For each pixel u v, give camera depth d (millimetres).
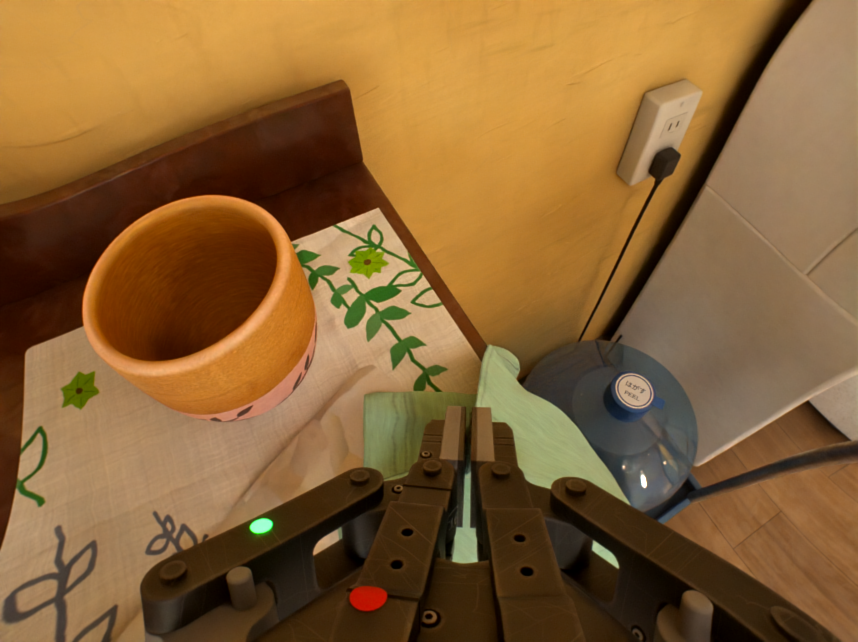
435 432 153
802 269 585
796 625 75
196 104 288
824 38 468
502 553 88
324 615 79
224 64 278
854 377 938
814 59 479
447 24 333
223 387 182
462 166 453
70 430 238
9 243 256
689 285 796
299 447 225
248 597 87
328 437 225
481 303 699
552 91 436
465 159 448
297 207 323
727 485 727
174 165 276
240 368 179
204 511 215
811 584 893
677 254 792
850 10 452
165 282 229
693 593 81
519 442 195
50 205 252
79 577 200
